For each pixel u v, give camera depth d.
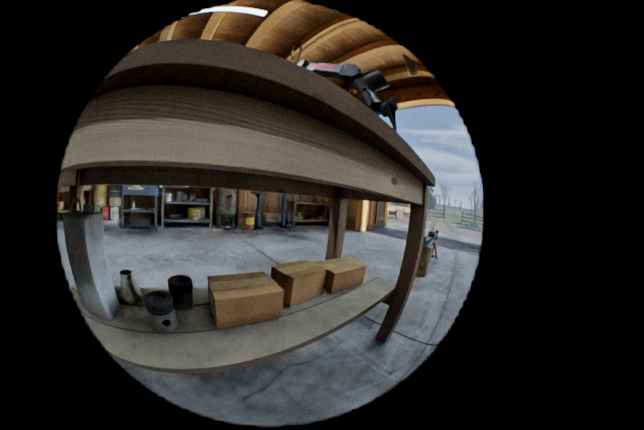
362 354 0.521
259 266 1.633
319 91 0.172
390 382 0.257
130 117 0.119
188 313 0.428
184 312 0.428
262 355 0.308
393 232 4.103
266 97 0.179
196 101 0.150
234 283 0.472
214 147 0.166
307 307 0.524
